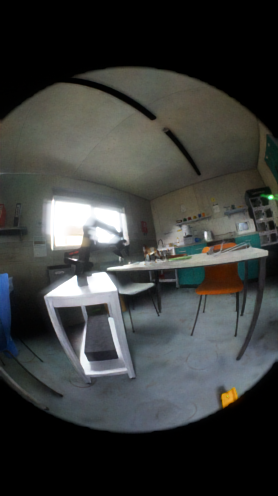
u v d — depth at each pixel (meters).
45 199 1.526
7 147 0.441
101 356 0.561
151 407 0.185
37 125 0.467
